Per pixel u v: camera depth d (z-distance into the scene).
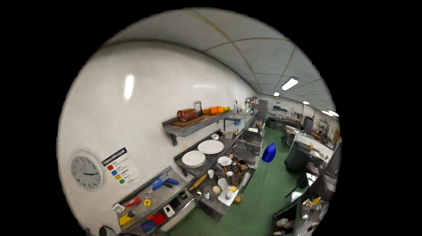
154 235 0.624
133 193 0.486
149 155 0.559
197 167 0.648
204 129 0.957
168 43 0.276
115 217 0.334
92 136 0.212
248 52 0.394
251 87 2.412
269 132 4.089
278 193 1.258
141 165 0.524
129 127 0.397
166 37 0.202
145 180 0.572
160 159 0.642
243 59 0.583
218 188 0.938
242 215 1.169
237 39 0.233
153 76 0.376
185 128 0.443
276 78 0.857
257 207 1.206
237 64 0.774
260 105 2.861
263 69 0.704
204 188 1.024
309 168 0.792
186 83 0.583
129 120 0.383
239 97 1.556
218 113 0.742
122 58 0.151
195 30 0.173
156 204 0.445
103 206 0.261
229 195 0.780
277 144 2.924
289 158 1.633
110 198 0.328
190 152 0.775
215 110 0.647
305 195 0.359
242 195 1.559
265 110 2.806
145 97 0.407
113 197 0.351
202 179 1.106
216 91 0.908
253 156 1.290
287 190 1.192
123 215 0.318
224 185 0.996
